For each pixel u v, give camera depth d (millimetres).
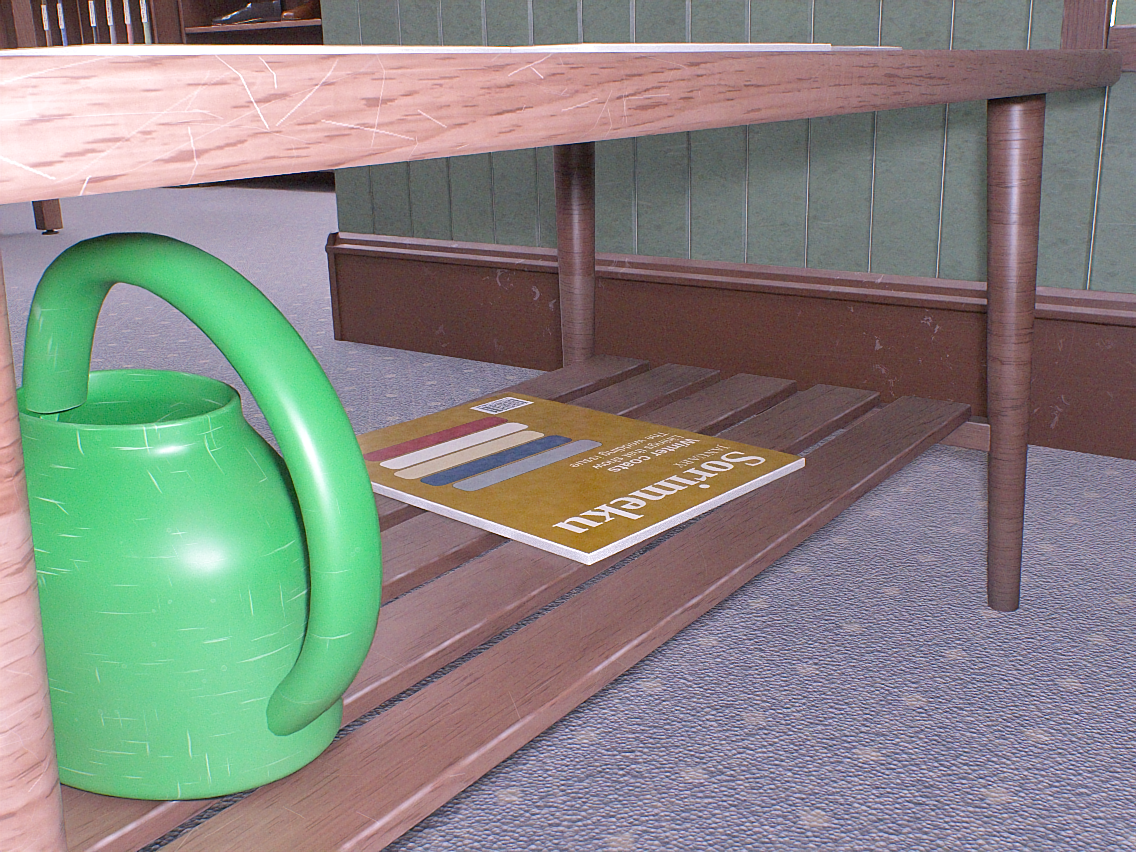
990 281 863
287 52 415
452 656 554
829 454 800
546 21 1591
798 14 1385
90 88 207
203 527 413
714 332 1543
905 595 968
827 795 706
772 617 936
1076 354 1284
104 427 417
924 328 1377
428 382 1681
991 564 929
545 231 1679
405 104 269
